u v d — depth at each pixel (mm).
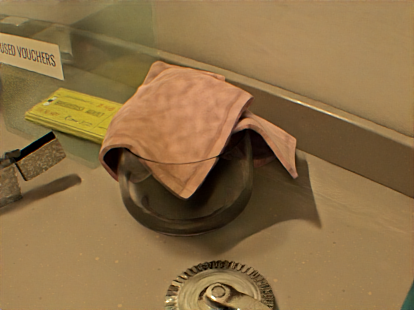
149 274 368
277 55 432
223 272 357
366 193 427
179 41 482
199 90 370
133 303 351
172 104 371
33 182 434
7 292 354
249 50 445
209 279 353
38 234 392
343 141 430
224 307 335
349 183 435
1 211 410
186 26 466
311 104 430
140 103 376
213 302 338
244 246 386
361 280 366
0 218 404
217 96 364
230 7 426
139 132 356
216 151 359
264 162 443
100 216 406
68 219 403
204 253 381
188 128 365
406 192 423
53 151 409
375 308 350
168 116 369
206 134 362
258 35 430
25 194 423
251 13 419
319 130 437
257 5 411
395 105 398
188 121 366
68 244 386
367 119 421
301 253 382
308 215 408
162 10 469
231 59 462
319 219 406
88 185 430
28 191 426
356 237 394
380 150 414
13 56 408
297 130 450
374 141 412
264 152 447
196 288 347
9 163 394
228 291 337
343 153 437
